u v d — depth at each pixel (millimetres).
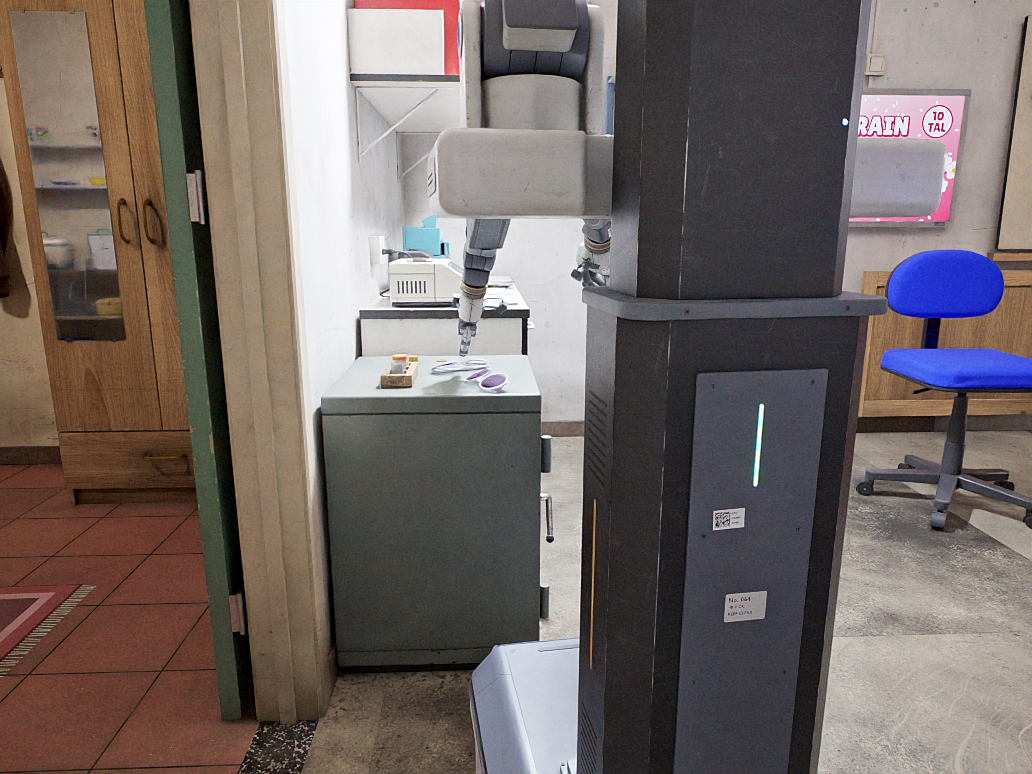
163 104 1167
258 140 1191
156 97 1163
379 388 1500
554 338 3298
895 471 2608
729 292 671
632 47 672
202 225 1285
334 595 1527
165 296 2379
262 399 1278
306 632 1400
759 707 756
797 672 755
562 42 825
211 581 1361
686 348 653
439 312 1903
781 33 625
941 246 3286
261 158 1197
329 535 1496
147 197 2305
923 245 3281
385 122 2543
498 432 1461
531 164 732
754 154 646
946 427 3490
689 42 616
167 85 1162
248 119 1183
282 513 1342
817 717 786
